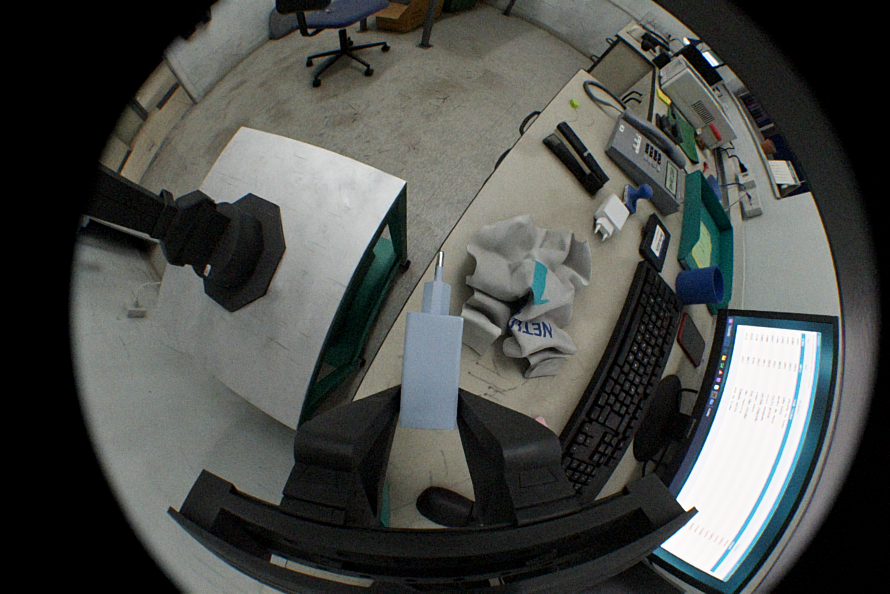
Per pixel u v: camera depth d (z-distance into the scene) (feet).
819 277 0.551
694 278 1.257
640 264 1.272
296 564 0.702
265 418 2.228
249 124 2.444
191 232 0.539
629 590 0.514
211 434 1.282
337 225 1.150
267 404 1.015
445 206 3.458
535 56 4.095
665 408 1.326
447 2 3.063
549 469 0.213
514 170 1.099
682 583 0.525
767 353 0.726
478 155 3.607
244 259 0.870
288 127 2.725
